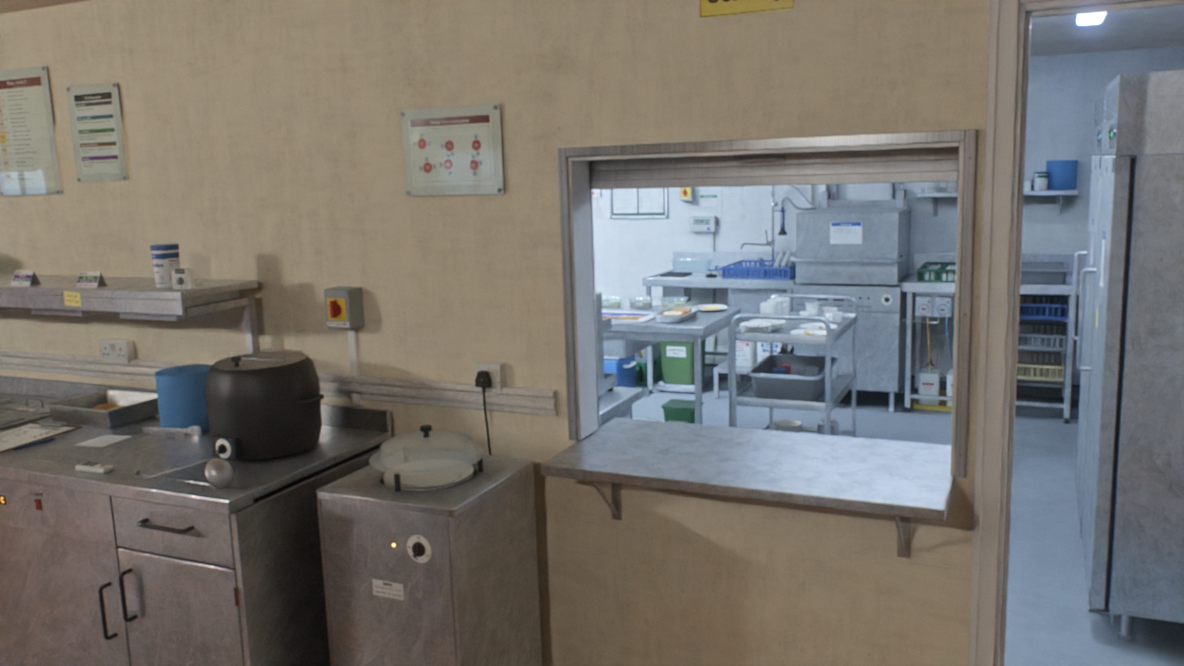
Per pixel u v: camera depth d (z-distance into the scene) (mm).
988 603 2413
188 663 2676
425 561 2506
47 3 3419
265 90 3131
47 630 2985
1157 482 3250
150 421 3335
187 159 3322
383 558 2565
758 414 6635
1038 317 6175
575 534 2912
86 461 2878
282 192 3170
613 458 2663
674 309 5232
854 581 2570
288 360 2881
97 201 3541
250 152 3200
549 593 2986
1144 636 3430
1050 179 6392
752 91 2472
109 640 2866
